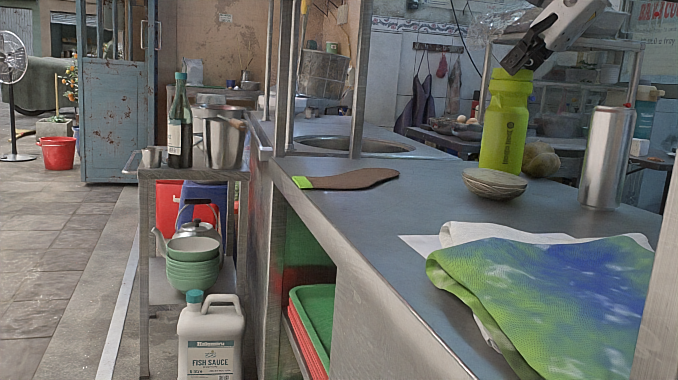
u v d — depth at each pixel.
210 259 1.579
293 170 0.901
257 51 4.119
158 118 4.033
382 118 3.487
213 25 3.992
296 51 1.077
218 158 1.481
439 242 0.557
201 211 2.797
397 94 3.500
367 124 1.865
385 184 0.841
